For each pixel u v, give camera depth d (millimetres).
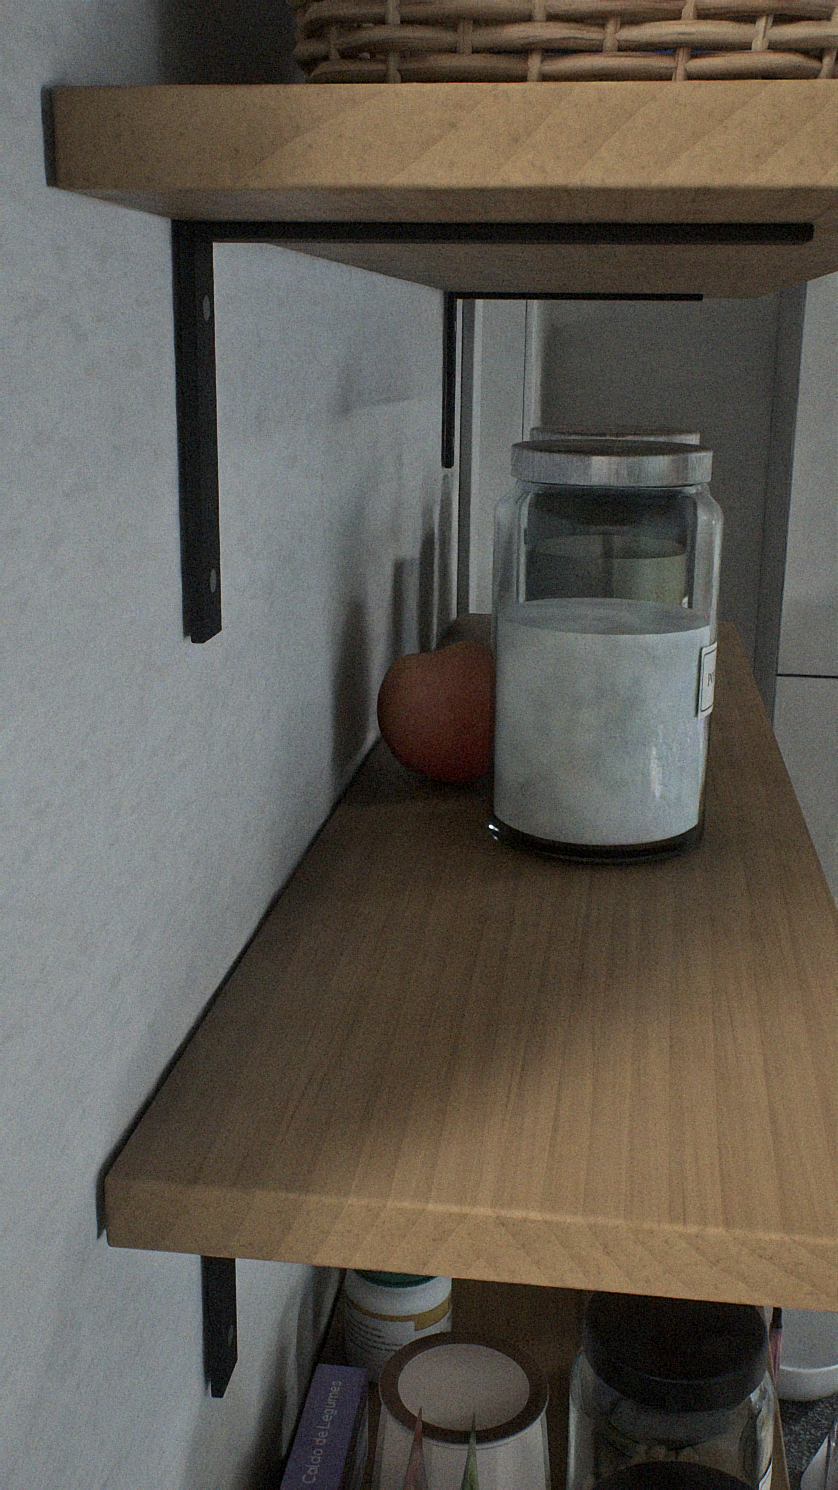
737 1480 561
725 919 660
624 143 360
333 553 786
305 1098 501
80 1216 444
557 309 2802
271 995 578
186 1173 455
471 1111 493
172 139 373
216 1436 623
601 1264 438
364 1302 808
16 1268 396
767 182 358
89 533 425
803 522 2440
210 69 523
